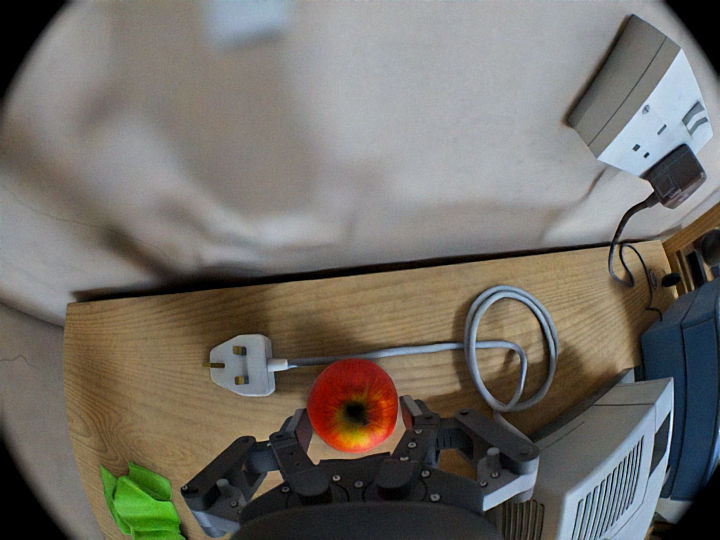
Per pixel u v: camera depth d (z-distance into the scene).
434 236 0.219
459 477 0.059
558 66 0.061
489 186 0.154
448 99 0.088
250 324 0.200
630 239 0.334
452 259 0.283
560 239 0.271
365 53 0.066
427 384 0.192
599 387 0.190
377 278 0.225
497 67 0.070
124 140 0.066
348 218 0.173
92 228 0.106
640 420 0.077
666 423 0.071
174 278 0.217
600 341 0.214
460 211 0.183
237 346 0.152
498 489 0.051
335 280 0.222
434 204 0.170
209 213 0.137
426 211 0.178
